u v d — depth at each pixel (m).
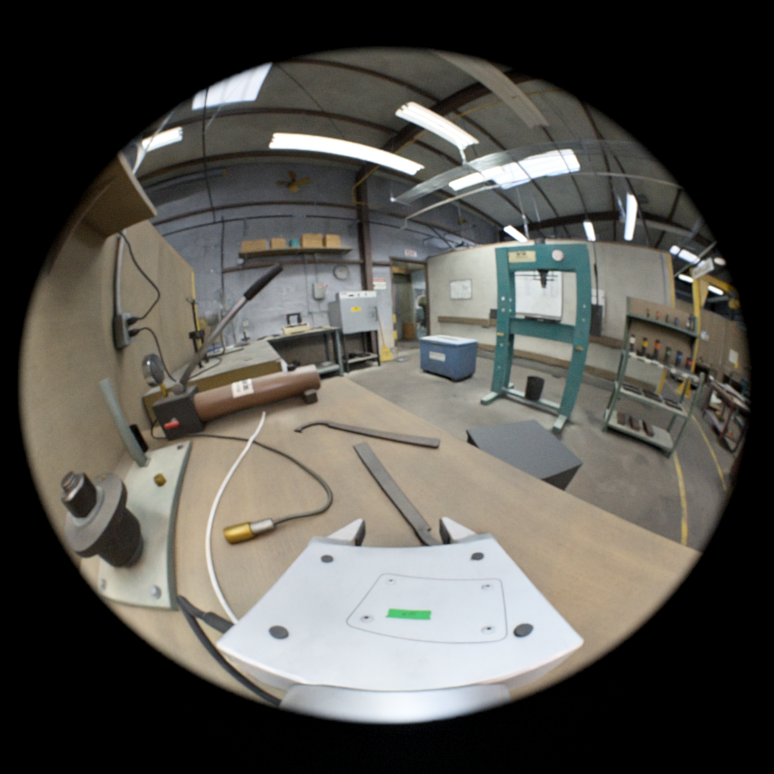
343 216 3.137
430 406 2.290
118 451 0.195
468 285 3.926
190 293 0.997
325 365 3.531
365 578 0.056
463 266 3.841
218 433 0.350
